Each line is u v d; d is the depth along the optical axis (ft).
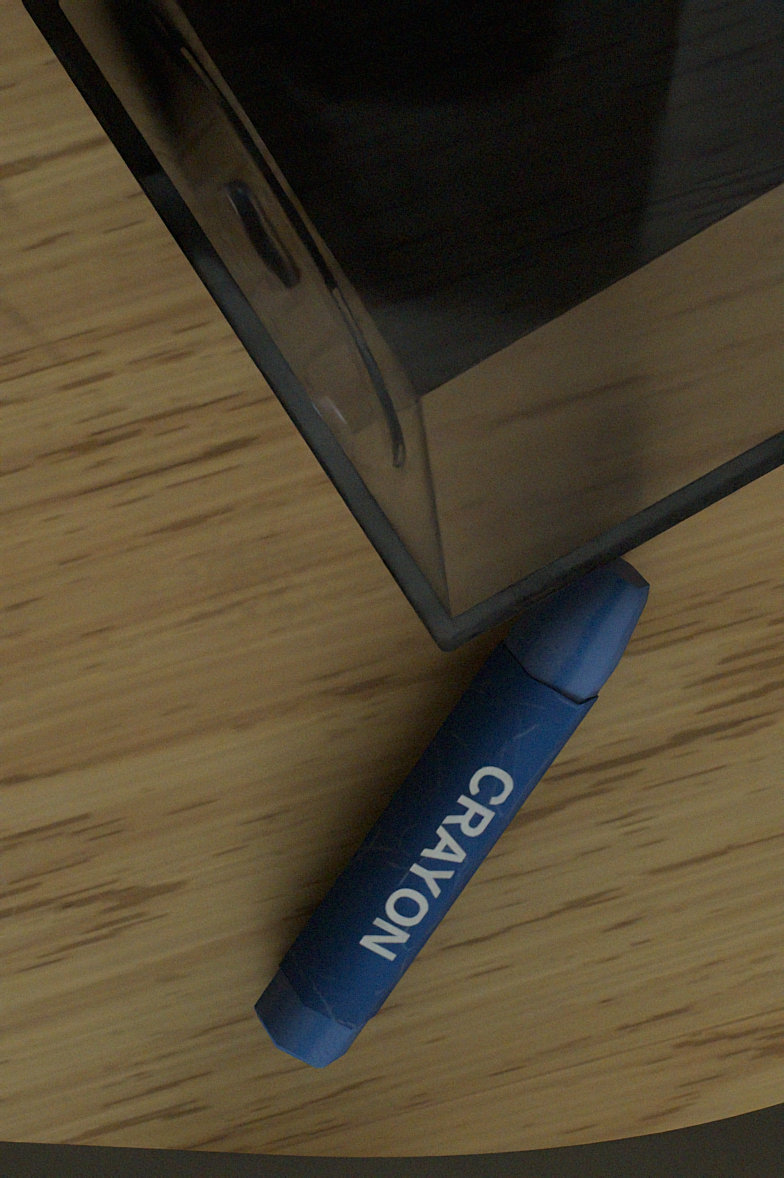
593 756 1.154
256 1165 0.203
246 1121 1.220
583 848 1.171
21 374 1.075
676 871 1.178
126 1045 1.202
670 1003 1.204
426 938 1.155
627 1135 1.231
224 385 1.080
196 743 1.144
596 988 1.200
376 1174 0.205
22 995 1.189
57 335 1.070
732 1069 1.219
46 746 1.142
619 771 1.157
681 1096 1.224
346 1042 1.166
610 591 1.081
